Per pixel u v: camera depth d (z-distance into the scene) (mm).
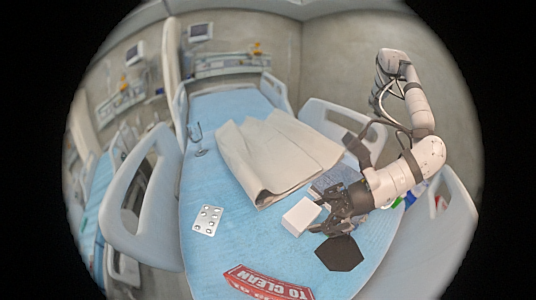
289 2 490
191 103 975
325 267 204
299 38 1241
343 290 147
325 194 295
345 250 220
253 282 146
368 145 501
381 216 286
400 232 249
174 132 1052
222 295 147
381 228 254
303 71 1647
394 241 244
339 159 493
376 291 108
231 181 424
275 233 283
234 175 410
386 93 286
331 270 192
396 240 235
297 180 420
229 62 1132
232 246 248
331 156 515
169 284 411
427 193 195
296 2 484
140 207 906
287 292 136
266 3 529
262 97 1204
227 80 1330
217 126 854
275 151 555
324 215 318
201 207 328
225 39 903
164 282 403
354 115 517
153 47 424
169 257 183
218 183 415
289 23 985
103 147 488
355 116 514
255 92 1247
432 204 136
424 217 146
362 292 148
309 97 1811
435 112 288
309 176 434
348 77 1060
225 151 463
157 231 192
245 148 492
